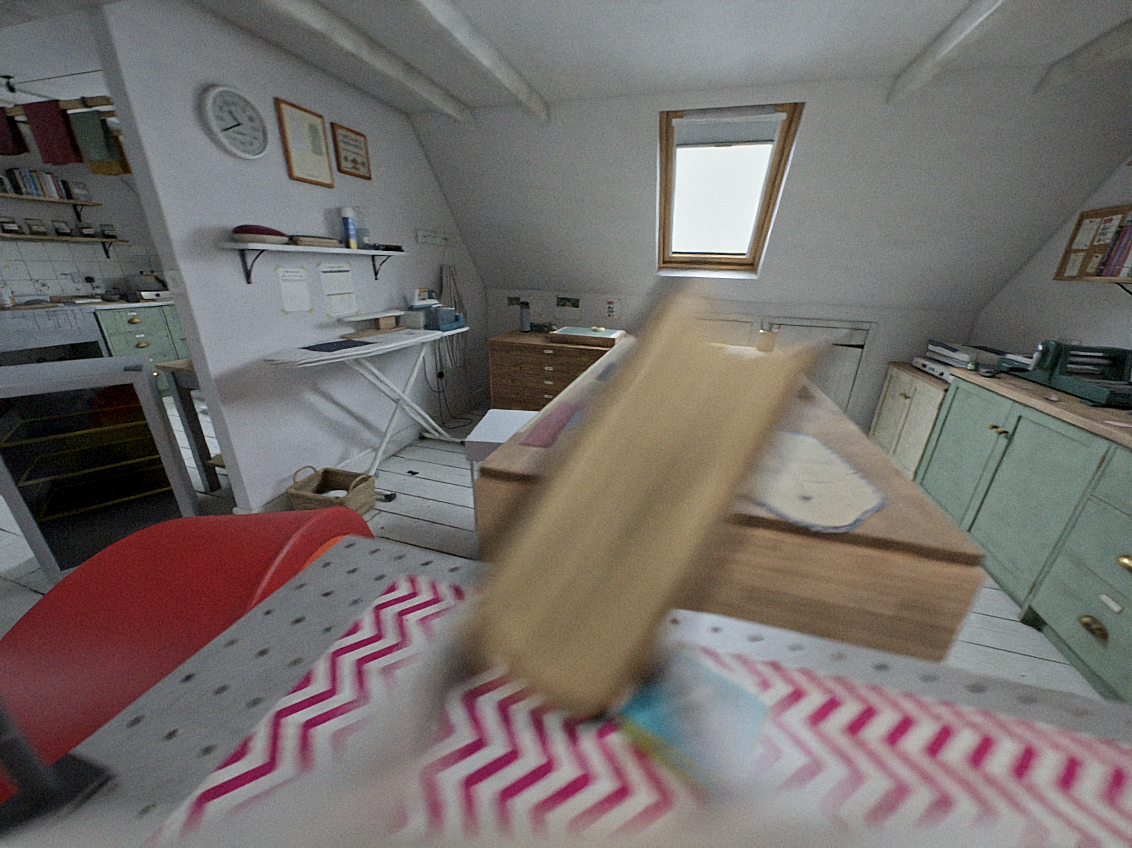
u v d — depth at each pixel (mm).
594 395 124
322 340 2199
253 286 1860
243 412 1887
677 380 130
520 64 1938
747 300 3285
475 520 2079
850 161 2271
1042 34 1557
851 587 682
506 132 2585
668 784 386
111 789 373
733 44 1707
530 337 3187
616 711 102
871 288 2924
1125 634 1266
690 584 111
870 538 667
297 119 1938
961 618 646
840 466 891
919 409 2585
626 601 113
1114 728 446
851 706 461
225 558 1021
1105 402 1588
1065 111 1885
